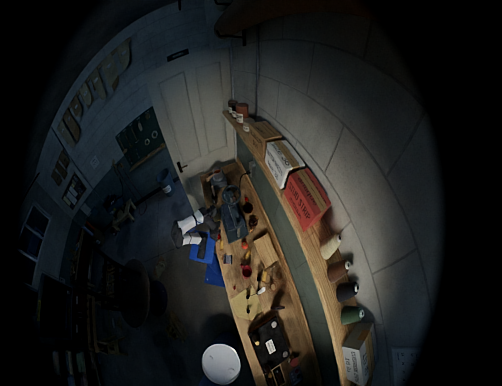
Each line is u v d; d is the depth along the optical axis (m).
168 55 0.899
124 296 1.032
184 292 1.700
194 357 1.238
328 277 0.319
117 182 1.848
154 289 1.675
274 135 0.548
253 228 1.128
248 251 1.039
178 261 1.925
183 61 0.601
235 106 0.786
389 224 0.116
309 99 0.311
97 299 0.976
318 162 0.400
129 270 1.009
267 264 0.943
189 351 1.279
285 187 0.523
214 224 0.942
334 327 0.244
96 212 1.677
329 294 0.305
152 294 1.510
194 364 1.182
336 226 0.373
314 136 0.372
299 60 0.245
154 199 2.594
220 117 1.181
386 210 0.124
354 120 0.167
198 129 1.179
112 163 1.481
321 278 0.338
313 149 0.404
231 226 1.034
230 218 1.067
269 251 0.987
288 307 0.815
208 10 0.488
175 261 1.926
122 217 2.091
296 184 0.400
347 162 0.252
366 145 0.155
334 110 0.227
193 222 0.771
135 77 0.849
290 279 0.857
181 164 1.391
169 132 1.043
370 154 0.149
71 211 1.091
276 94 0.483
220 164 1.670
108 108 0.839
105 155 1.295
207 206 1.291
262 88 0.566
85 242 0.416
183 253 1.984
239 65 0.661
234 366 0.746
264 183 1.024
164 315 1.517
